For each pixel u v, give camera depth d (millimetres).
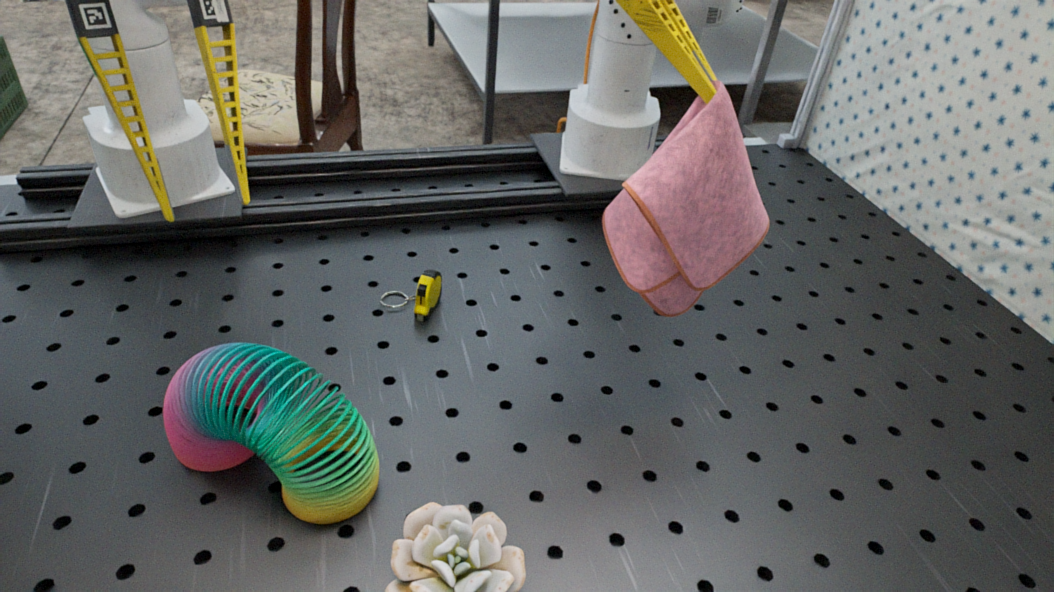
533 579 506
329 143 1845
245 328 696
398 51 3685
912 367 727
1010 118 800
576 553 525
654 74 3037
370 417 616
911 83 928
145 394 617
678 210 534
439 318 732
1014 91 792
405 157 951
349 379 651
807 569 529
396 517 538
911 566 538
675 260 563
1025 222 795
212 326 695
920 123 921
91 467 552
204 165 805
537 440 610
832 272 860
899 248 918
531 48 3187
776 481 594
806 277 846
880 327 778
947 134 883
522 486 570
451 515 460
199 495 540
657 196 523
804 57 3394
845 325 776
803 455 620
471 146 993
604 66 873
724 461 607
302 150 1731
